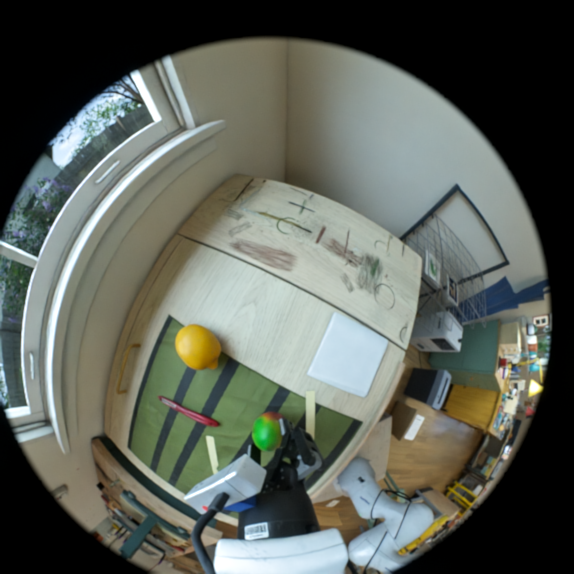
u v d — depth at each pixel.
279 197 0.326
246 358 0.270
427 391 0.700
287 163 0.568
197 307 0.289
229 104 0.135
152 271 0.309
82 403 0.181
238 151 0.310
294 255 0.297
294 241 0.302
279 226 0.310
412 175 0.281
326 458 0.230
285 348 0.270
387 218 0.575
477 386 0.451
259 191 0.333
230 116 0.175
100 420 0.247
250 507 0.062
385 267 0.287
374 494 0.185
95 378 0.234
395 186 0.386
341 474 0.334
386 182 0.399
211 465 0.234
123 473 0.182
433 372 0.726
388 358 0.258
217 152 0.259
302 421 0.247
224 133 0.218
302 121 0.297
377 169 0.368
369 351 0.257
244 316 0.282
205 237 0.314
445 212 0.292
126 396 0.263
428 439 0.809
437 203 0.280
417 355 0.987
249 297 0.287
